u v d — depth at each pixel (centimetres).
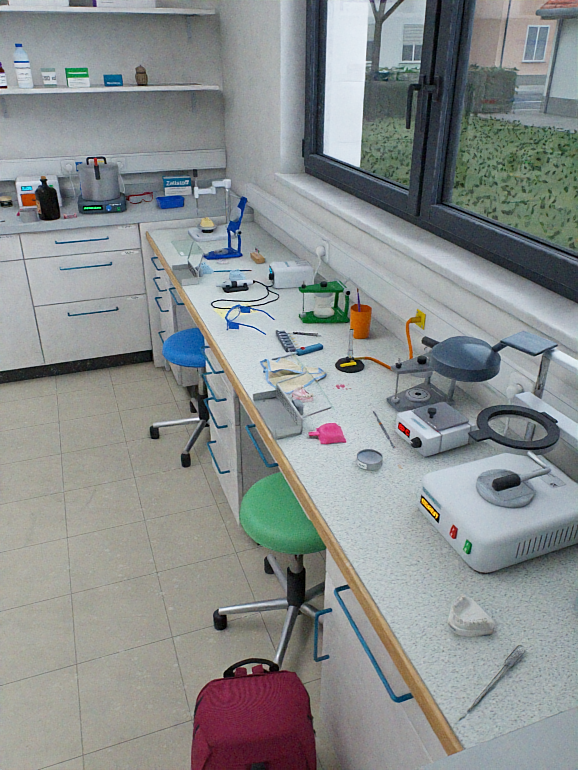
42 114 347.6
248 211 349.7
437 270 181.5
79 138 359.1
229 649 200.4
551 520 120.3
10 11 304.1
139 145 371.5
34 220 318.1
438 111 190.5
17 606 215.4
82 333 350.8
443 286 184.4
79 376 363.1
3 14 321.8
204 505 262.4
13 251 319.5
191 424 317.9
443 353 131.4
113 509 260.1
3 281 324.4
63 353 352.3
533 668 101.4
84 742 173.7
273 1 275.2
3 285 325.2
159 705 183.4
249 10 306.6
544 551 122.7
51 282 332.7
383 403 175.6
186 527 250.6
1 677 191.4
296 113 291.2
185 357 270.9
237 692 143.1
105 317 351.2
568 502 124.9
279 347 207.5
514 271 172.6
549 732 83.8
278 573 216.3
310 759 144.1
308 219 272.8
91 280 339.4
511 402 150.1
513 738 83.1
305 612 201.4
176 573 228.9
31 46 331.9
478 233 181.4
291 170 302.5
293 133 294.9
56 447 299.7
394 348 207.0
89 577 227.1
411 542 126.9
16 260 322.2
